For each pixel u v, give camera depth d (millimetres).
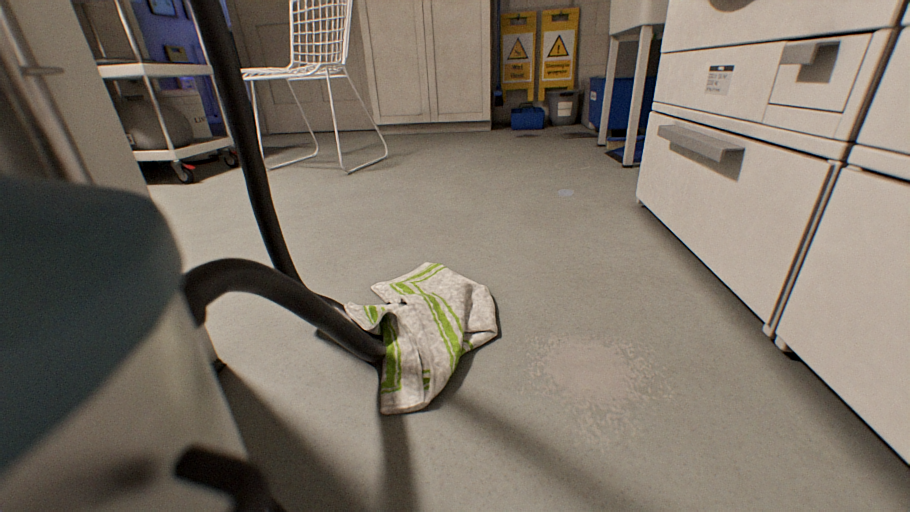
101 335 96
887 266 384
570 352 577
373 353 523
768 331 565
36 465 84
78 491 93
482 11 2406
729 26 669
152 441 118
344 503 390
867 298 405
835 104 453
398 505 385
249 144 516
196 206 1405
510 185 1434
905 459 365
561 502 380
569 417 471
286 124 3242
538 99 2946
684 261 820
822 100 471
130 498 108
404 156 2067
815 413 457
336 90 3071
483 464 421
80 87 407
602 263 831
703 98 758
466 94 2645
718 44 703
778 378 510
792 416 455
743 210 619
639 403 485
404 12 2477
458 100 2670
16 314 82
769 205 558
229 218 1256
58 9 387
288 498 398
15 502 81
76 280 97
